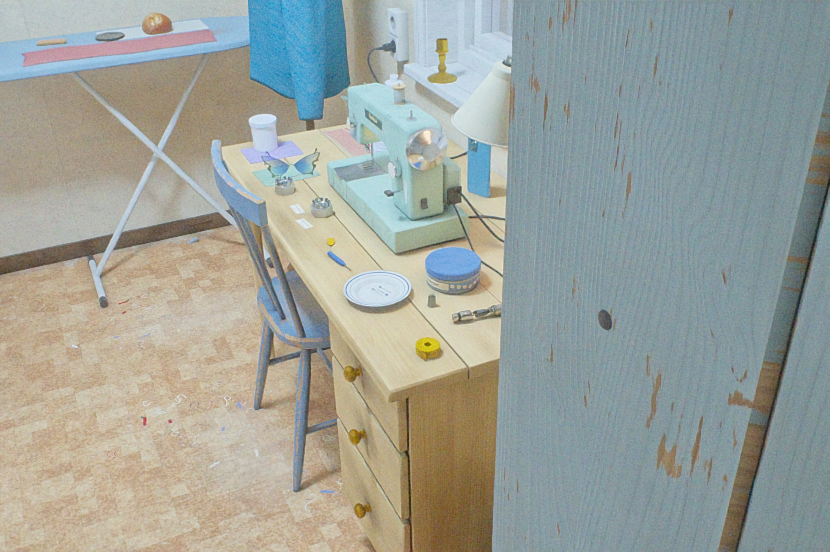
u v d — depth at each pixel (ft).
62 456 7.857
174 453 7.866
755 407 0.647
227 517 7.180
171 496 7.399
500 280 5.735
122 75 10.301
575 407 0.894
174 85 10.625
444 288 5.576
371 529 6.164
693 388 0.707
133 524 7.131
